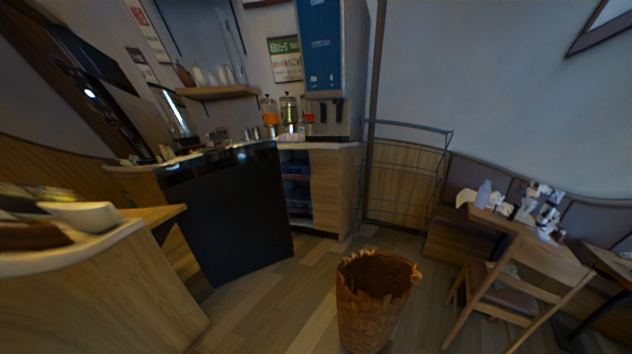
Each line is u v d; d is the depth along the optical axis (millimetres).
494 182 1333
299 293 1504
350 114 1135
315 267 1706
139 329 847
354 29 832
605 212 1083
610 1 801
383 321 847
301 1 780
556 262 574
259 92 1324
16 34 1880
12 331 458
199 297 1466
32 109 2027
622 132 937
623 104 897
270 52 1148
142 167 1755
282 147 1316
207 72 1356
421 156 1506
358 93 1065
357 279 1021
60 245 495
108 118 1595
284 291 1513
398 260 876
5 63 1961
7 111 1966
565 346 1312
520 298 919
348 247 1926
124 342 783
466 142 1235
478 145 1211
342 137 1222
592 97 897
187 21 1241
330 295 1500
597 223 1130
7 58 1966
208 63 1319
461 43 899
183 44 1318
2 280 431
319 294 1503
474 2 848
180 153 1959
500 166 1266
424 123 1239
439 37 908
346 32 791
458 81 969
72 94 2024
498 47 879
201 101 1508
